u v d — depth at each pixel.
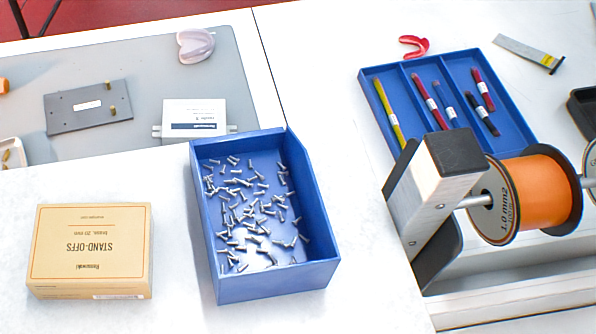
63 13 2.492
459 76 1.095
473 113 1.025
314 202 0.530
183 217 0.591
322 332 0.524
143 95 1.105
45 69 1.150
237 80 1.115
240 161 0.618
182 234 0.581
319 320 0.530
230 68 1.131
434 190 0.493
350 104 1.076
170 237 0.579
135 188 0.611
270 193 0.596
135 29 1.200
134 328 0.533
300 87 1.102
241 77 1.118
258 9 1.216
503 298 0.774
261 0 2.483
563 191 0.598
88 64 1.152
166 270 0.561
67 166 0.629
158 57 1.154
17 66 1.158
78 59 1.161
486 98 1.054
